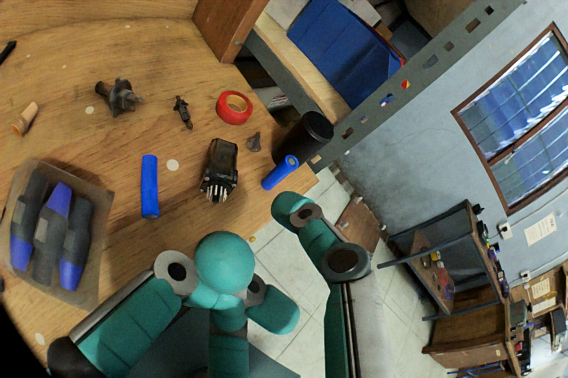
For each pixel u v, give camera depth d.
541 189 0.920
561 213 0.768
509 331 0.625
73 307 0.051
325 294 1.053
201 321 0.429
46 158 0.089
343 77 0.373
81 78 0.149
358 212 1.659
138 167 0.172
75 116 0.132
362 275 0.069
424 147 1.401
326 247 0.087
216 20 0.326
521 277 1.014
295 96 0.351
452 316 1.262
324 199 1.531
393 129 1.496
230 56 0.353
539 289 0.887
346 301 0.059
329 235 0.094
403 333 1.140
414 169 1.488
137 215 0.147
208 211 0.203
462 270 1.422
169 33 0.303
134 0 0.227
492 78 1.006
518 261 1.070
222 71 0.344
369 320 0.051
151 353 0.258
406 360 0.962
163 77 0.251
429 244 1.565
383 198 1.703
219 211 0.212
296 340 0.769
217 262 0.059
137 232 0.139
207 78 0.310
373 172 1.688
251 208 0.240
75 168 0.115
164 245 0.151
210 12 0.330
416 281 1.623
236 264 0.062
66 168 0.107
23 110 0.069
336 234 0.096
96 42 0.181
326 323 0.056
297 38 0.396
